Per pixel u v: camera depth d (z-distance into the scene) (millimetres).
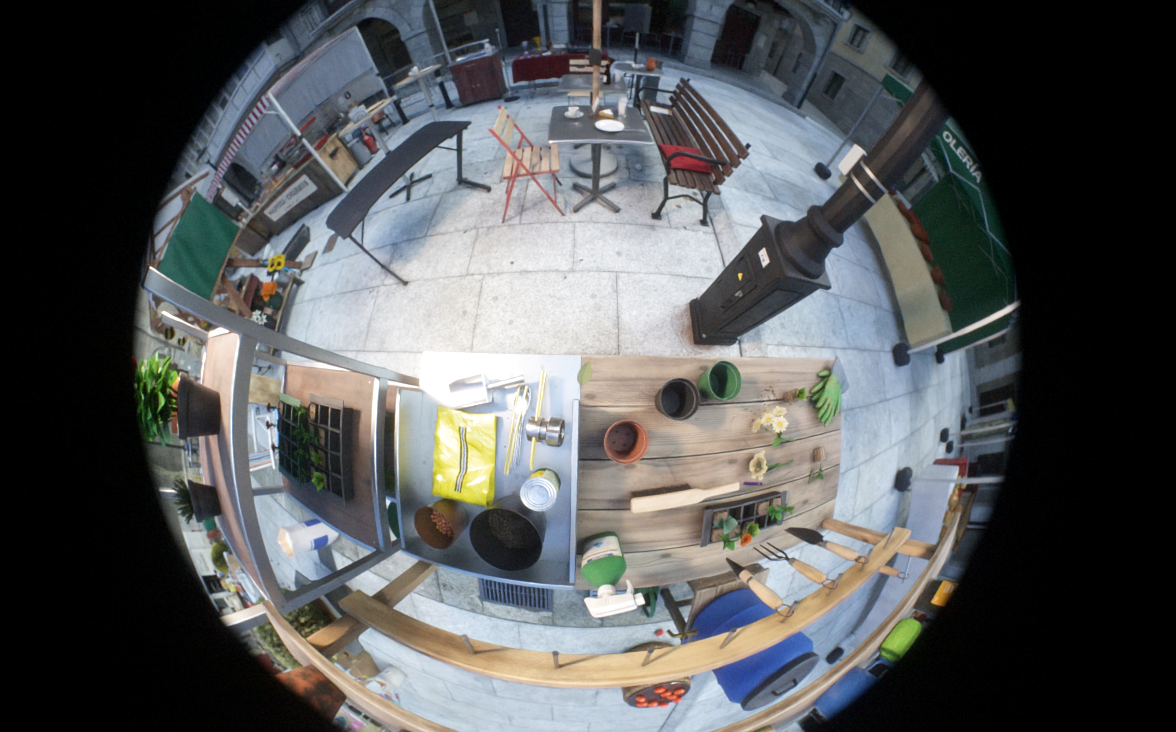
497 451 581
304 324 1675
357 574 274
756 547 483
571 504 459
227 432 105
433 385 624
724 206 1700
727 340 1423
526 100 2477
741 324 1175
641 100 1687
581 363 631
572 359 633
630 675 152
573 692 791
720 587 699
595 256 1686
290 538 664
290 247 1872
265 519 1049
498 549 471
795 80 2135
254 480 1183
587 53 1760
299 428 438
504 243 1739
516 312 1598
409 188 1957
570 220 1774
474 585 1152
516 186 1901
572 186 1876
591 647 992
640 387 613
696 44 2262
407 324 1607
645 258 1676
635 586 480
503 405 609
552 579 423
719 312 1205
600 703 713
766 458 552
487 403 611
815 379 597
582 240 1722
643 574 490
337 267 1817
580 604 1119
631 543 517
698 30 1844
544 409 605
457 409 586
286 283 1554
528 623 1070
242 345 141
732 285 1045
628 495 550
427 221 1853
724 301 1081
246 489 103
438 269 1710
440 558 430
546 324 1572
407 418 542
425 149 1116
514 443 566
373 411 487
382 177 1078
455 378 628
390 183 1044
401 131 2570
